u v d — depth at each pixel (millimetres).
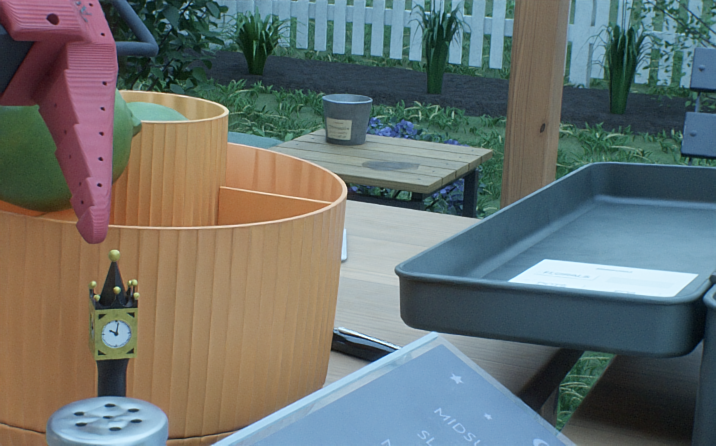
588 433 678
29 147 513
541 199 878
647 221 908
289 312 577
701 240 848
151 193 586
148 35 473
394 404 579
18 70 438
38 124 514
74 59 434
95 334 493
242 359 563
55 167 518
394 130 3099
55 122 437
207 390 558
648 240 853
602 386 743
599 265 793
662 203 957
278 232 559
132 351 501
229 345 557
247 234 548
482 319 662
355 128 2484
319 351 611
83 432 424
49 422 432
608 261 804
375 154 2424
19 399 553
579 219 922
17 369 549
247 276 553
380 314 850
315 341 603
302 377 599
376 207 1126
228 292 550
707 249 825
